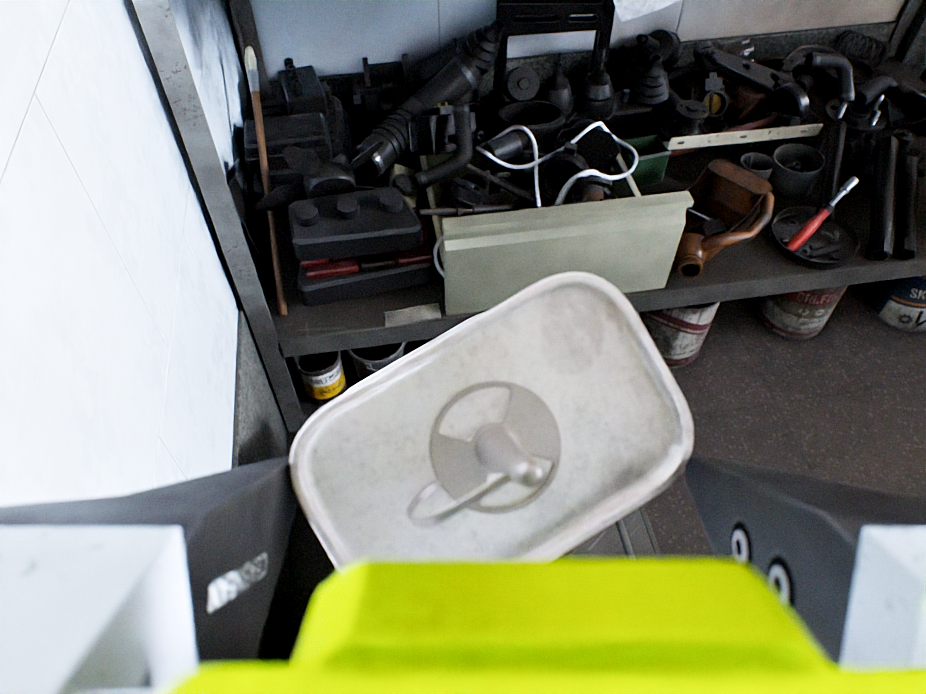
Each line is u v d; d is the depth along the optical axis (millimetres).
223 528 96
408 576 51
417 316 1356
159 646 76
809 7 1780
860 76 1791
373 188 1382
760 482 111
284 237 1501
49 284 554
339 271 1312
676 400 138
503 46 1651
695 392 1614
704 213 1524
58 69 623
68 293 585
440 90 1517
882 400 1593
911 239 1411
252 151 1385
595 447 140
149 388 748
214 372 1030
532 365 139
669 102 1685
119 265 708
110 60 760
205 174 1020
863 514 89
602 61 1582
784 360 1667
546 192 1480
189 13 1172
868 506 93
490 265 1271
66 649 62
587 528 136
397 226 1279
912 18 1831
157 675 76
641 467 141
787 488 106
